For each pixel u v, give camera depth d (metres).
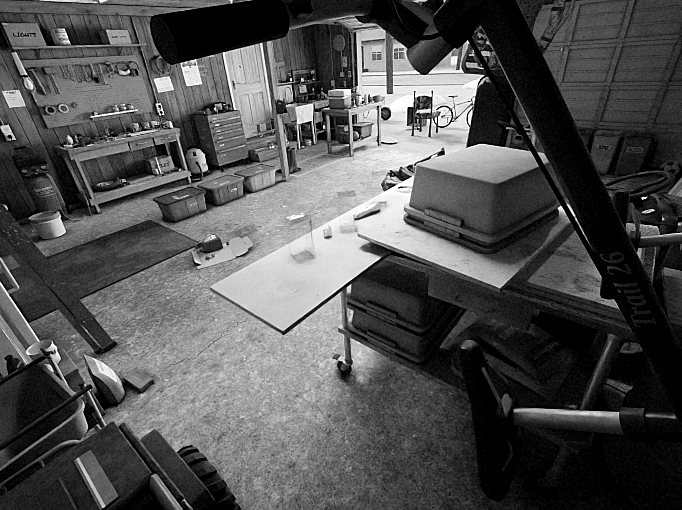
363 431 1.845
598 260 0.382
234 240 3.861
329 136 6.973
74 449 1.194
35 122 4.612
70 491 1.054
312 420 1.920
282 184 5.565
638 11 4.526
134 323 2.757
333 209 4.525
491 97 5.401
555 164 0.363
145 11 5.203
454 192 1.280
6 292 1.929
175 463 1.283
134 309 2.918
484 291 1.250
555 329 1.811
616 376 2.038
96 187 5.022
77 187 5.088
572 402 1.471
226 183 4.867
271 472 1.693
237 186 5.045
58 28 4.374
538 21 5.200
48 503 1.006
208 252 3.677
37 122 4.627
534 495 1.534
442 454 1.714
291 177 5.860
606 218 0.354
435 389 2.042
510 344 1.545
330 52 7.683
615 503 1.487
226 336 2.556
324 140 8.248
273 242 3.820
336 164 6.374
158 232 4.242
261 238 3.926
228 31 0.276
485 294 1.272
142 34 5.269
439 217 1.343
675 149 4.857
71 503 1.007
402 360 1.713
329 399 2.030
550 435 1.357
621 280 0.366
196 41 0.260
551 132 0.350
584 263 1.237
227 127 6.243
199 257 3.624
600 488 1.540
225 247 3.784
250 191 5.312
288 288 1.223
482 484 0.577
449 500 1.538
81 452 1.176
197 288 3.131
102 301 3.051
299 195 5.069
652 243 0.826
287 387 2.124
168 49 0.259
